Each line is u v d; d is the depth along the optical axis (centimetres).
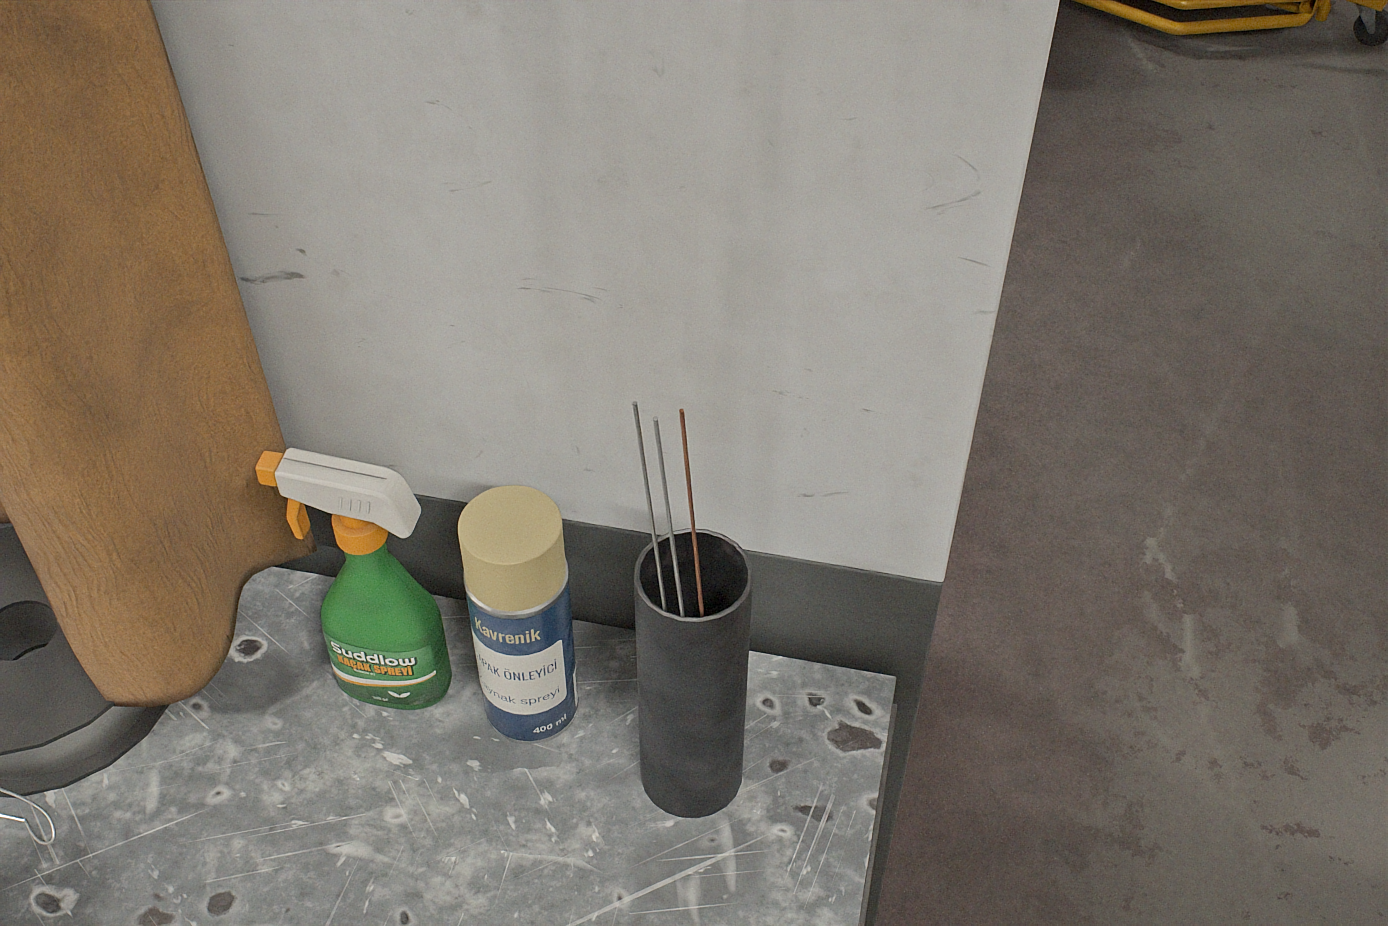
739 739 102.3
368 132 88.8
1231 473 249.4
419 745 109.8
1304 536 240.8
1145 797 210.1
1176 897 200.4
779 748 109.9
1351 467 250.5
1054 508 244.1
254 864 103.6
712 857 104.2
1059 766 213.1
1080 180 299.6
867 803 107.1
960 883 201.4
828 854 104.5
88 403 89.6
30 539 94.7
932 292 88.7
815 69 79.7
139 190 89.1
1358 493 246.8
